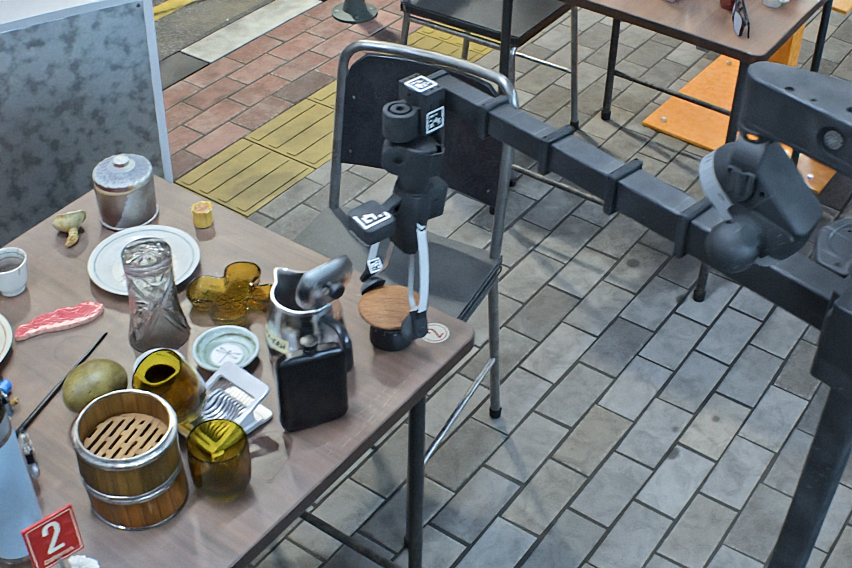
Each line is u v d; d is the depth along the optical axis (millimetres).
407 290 1679
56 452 1500
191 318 1718
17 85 2359
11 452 1254
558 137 1379
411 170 1486
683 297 2978
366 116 2304
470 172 2260
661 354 2804
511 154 2186
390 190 3315
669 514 2415
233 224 1903
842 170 947
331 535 2138
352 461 1530
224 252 1844
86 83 2436
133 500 1369
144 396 1427
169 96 3717
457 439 2572
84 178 2572
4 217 2531
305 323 1575
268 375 1628
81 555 1370
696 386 2719
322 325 1586
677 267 3072
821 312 1171
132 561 1367
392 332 1652
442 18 3160
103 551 1376
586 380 2729
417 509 1918
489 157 2217
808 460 1228
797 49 3507
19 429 1461
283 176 3359
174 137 3520
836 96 956
